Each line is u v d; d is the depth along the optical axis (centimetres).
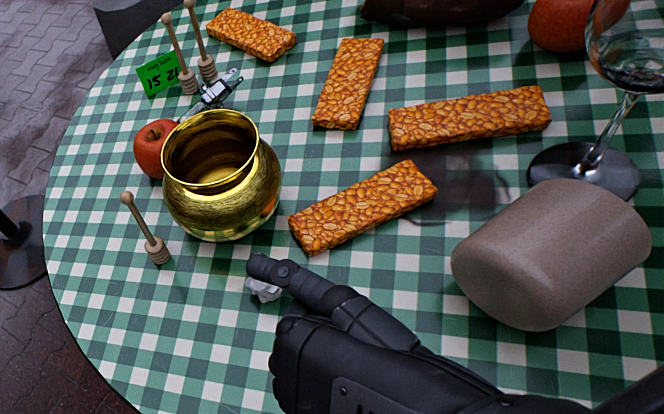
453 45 46.4
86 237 56.0
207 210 42.3
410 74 47.1
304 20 56.7
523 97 39.6
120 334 48.3
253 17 58.7
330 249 42.8
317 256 43.0
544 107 38.5
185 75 57.4
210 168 50.7
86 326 50.5
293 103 51.8
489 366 33.6
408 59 48.0
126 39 220.2
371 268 40.4
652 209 33.2
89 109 66.4
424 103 45.0
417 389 16.3
